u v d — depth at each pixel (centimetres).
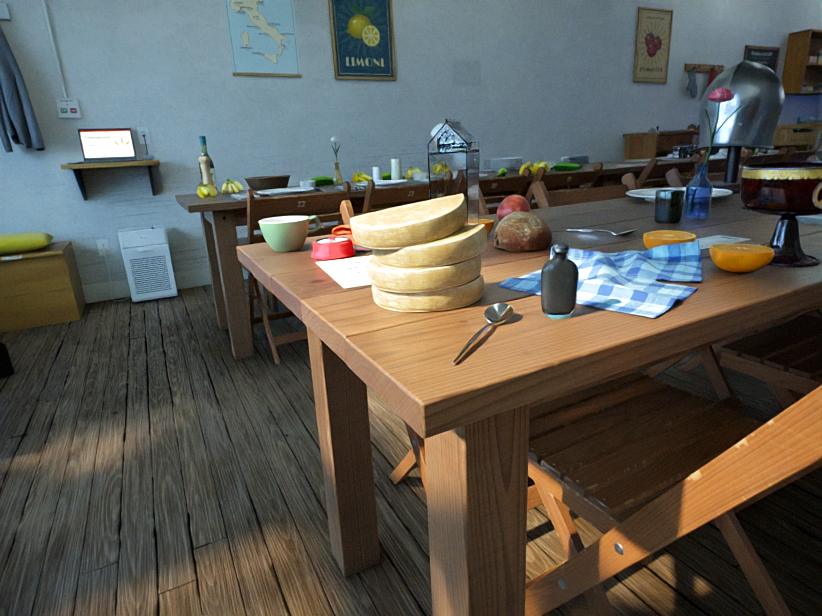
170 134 356.0
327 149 410.8
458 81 452.4
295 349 251.2
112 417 193.0
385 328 52.4
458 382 39.3
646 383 104.2
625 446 84.4
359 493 111.1
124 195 351.4
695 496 55.1
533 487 122.1
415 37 424.2
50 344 276.1
